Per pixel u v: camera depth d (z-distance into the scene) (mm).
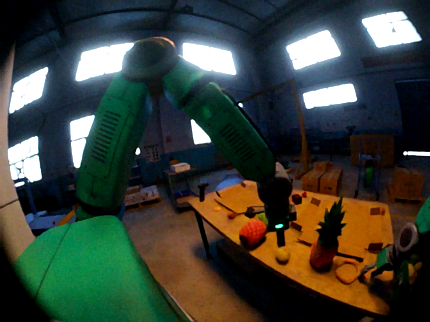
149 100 191
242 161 228
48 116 1995
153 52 146
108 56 3542
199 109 204
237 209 891
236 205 977
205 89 186
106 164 146
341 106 4640
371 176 1189
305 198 830
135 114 159
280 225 270
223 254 1099
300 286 242
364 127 3690
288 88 7303
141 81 161
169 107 5207
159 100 4957
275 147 6649
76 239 53
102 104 139
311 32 4065
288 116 7964
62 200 2612
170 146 5324
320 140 6346
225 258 1075
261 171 231
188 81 180
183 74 181
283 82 3529
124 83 149
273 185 227
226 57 7074
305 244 424
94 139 137
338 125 5113
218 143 223
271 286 634
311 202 709
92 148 137
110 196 148
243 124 204
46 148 2103
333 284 169
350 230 348
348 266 194
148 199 3100
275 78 7896
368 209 385
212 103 197
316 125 6372
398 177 650
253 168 230
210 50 6440
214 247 1266
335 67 4044
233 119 202
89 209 126
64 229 58
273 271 359
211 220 822
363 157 1375
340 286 144
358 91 3413
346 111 4453
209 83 186
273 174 233
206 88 186
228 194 1218
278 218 265
